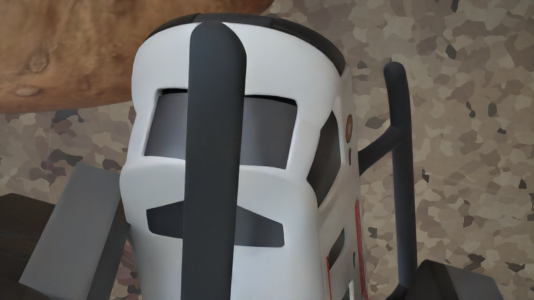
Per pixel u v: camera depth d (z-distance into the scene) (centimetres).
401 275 13.5
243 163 10.8
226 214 9.0
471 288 12.5
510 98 20.9
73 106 17.3
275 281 11.3
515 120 21.1
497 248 22.6
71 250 10.5
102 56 16.3
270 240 11.0
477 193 22.0
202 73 8.4
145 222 11.3
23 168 22.1
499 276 23.0
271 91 10.9
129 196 11.2
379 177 21.9
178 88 12.2
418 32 20.2
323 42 11.0
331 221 11.2
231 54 8.2
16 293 8.7
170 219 11.2
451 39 20.3
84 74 16.5
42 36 15.7
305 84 10.9
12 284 8.9
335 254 11.6
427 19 20.1
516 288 23.1
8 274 10.7
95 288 9.9
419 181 21.9
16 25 15.5
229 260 9.3
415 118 21.2
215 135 8.6
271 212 10.9
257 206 10.9
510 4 19.9
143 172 11.1
